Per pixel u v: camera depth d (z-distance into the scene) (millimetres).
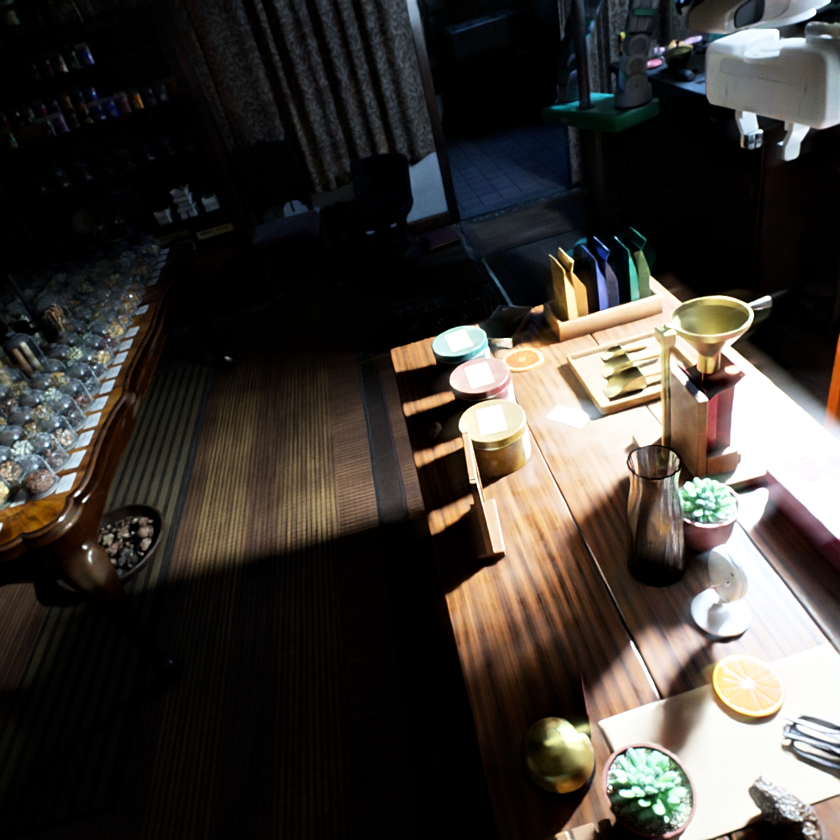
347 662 2011
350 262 4646
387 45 4006
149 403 3687
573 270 3579
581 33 2904
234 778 1806
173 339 4328
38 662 2331
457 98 6597
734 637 827
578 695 819
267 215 4533
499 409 1189
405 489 2574
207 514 2765
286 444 3029
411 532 2380
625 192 3862
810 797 673
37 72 3650
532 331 1531
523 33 6667
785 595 854
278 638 2151
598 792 726
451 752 1717
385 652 2005
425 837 1568
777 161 2483
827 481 905
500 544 1027
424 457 1265
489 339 1509
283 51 3939
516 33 6871
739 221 2743
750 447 1049
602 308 1445
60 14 3602
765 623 831
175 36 3743
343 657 2029
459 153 6078
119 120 4070
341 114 4203
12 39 3786
